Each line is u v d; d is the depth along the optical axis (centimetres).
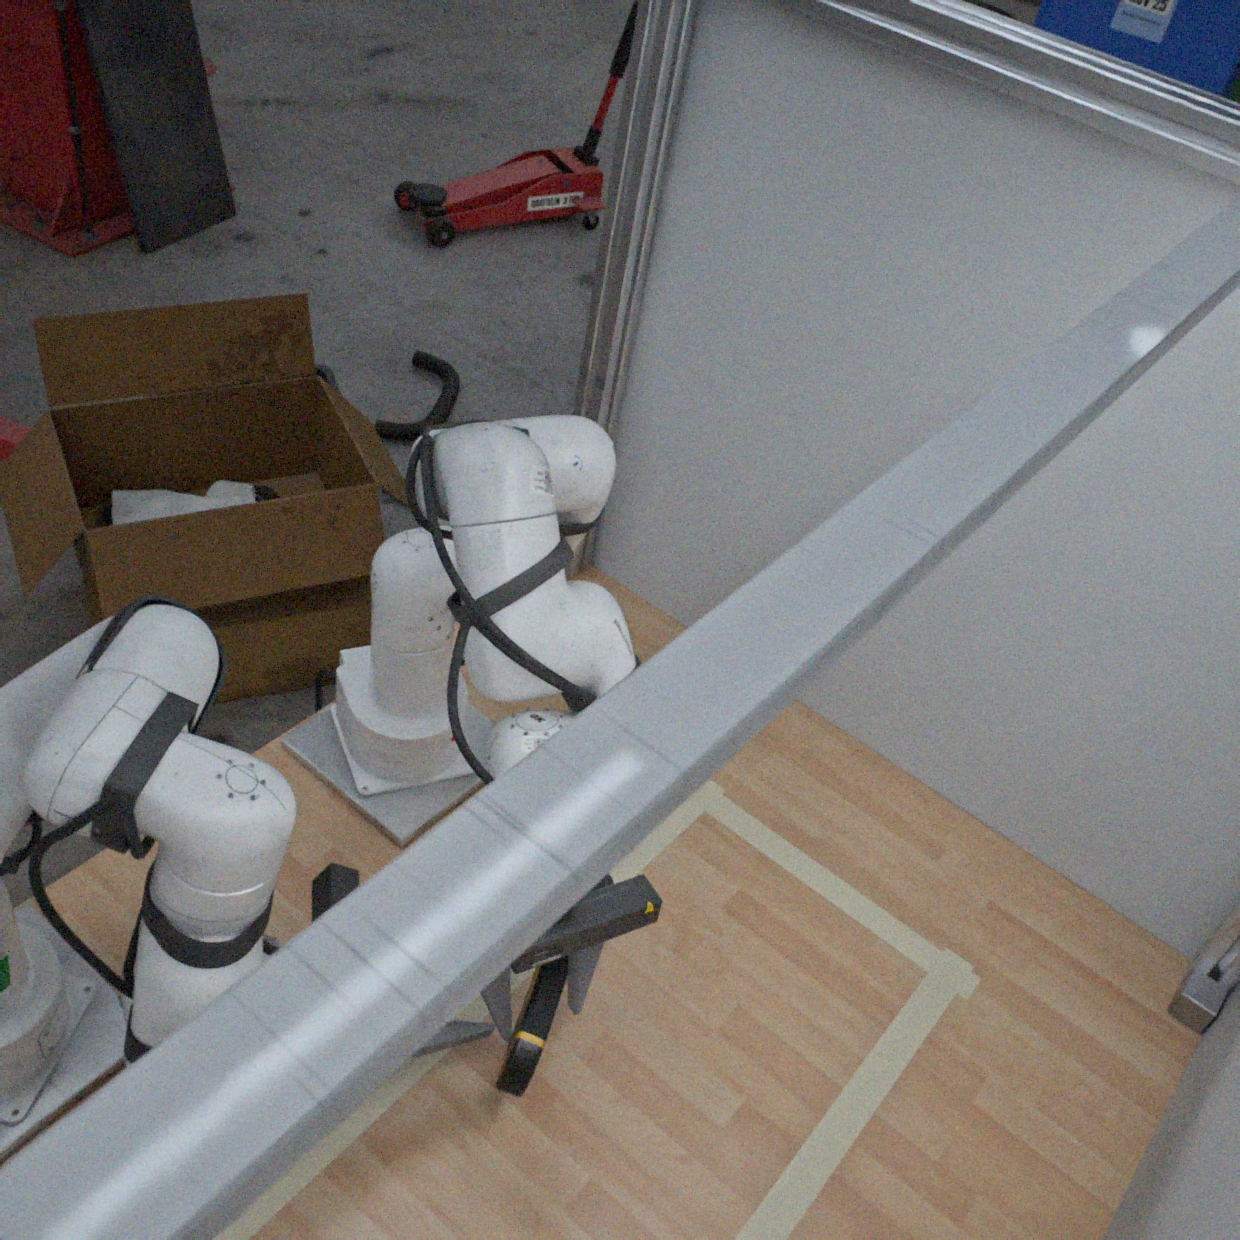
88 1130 25.3
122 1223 24.1
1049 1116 115.6
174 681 81.3
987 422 51.0
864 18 104.1
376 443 249.7
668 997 118.7
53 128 343.2
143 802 75.7
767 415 134.2
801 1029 118.3
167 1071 26.4
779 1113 111.8
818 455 132.3
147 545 210.1
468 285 373.2
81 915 115.7
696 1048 115.3
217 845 76.7
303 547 221.9
